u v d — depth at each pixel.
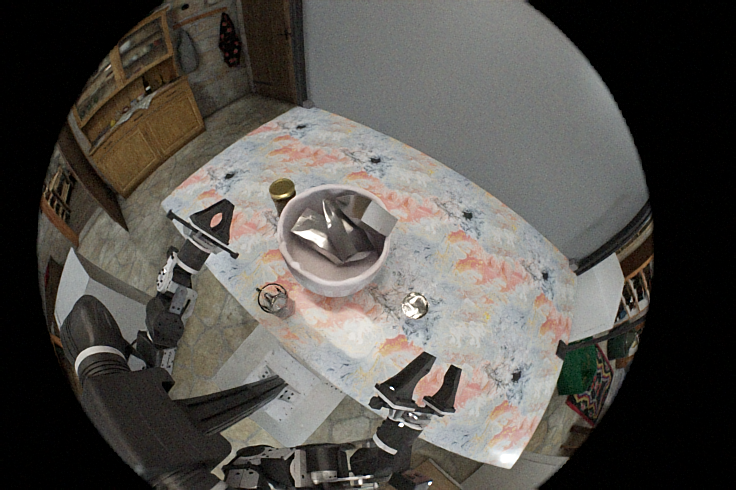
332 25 0.547
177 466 0.079
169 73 1.430
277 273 0.568
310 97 0.937
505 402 0.405
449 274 0.583
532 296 0.552
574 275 0.590
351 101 0.830
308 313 0.524
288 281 0.559
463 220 0.674
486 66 0.403
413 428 0.214
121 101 1.134
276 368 0.735
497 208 0.712
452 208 0.695
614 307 0.496
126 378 0.120
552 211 0.575
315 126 0.885
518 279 0.580
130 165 1.543
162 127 1.656
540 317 0.518
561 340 0.462
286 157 0.779
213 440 0.155
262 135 0.853
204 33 1.402
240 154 0.791
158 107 1.458
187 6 0.787
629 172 0.196
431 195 0.716
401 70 0.591
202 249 0.341
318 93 0.890
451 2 0.276
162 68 1.329
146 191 1.764
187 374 1.051
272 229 0.630
